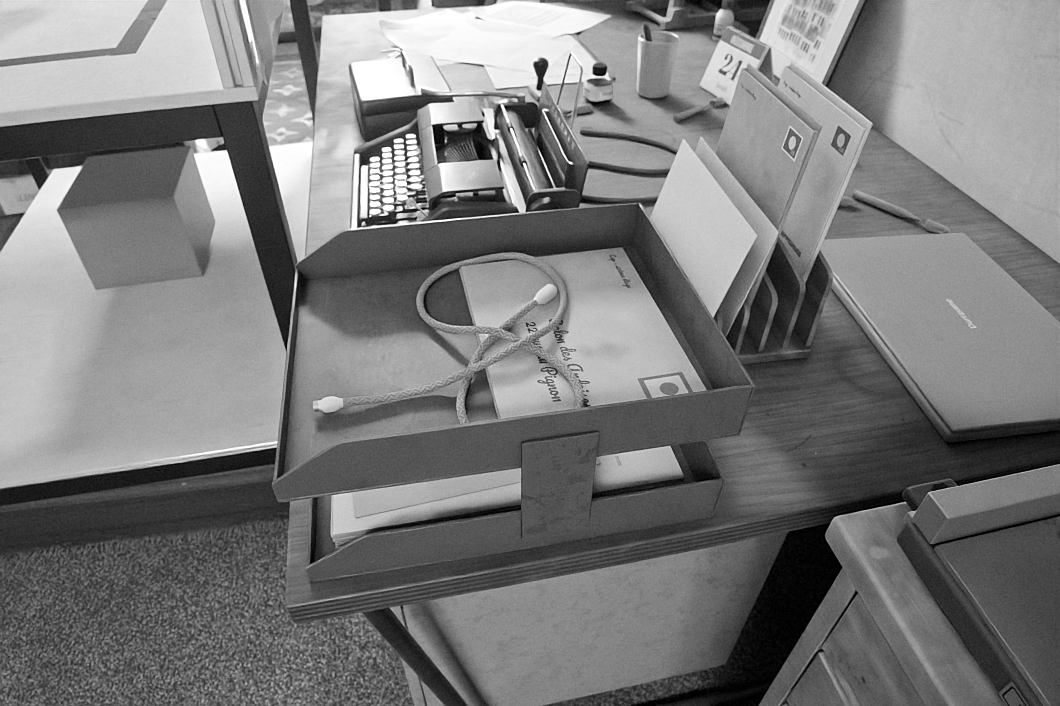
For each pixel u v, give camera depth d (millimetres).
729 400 479
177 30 1047
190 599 1302
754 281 693
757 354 718
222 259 1758
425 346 577
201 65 923
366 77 1150
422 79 1144
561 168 813
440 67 1395
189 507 1459
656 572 879
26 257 1765
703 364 555
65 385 1405
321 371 553
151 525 1423
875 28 1172
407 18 1658
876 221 950
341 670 1206
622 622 956
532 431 460
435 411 521
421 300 614
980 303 771
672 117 1211
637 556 572
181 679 1186
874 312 756
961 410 643
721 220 685
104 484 1268
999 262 877
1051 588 384
